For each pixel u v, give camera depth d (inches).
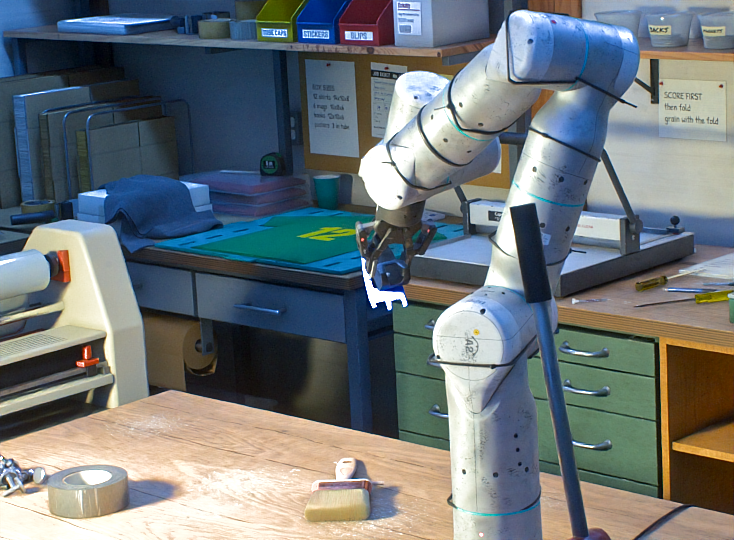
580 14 201.30
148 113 241.36
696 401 171.38
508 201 106.51
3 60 245.83
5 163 236.92
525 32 101.37
